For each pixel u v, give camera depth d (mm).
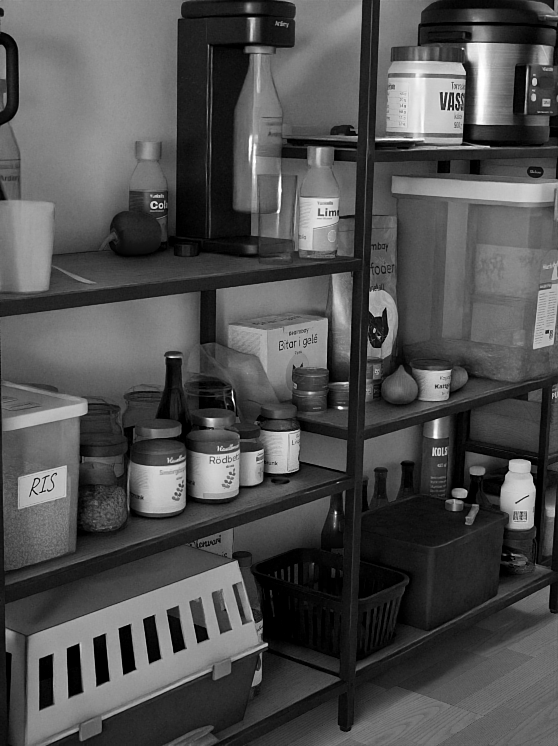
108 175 2307
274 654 2516
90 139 2263
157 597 2044
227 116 2281
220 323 2586
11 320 2188
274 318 2599
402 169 2985
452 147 2445
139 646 2011
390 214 2974
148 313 2430
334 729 2436
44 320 2242
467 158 2465
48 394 1905
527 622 2971
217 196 2290
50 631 1883
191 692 2103
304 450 2853
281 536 2834
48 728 1872
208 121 2256
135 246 2183
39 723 1860
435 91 2436
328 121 2756
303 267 2135
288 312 2744
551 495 3338
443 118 2450
